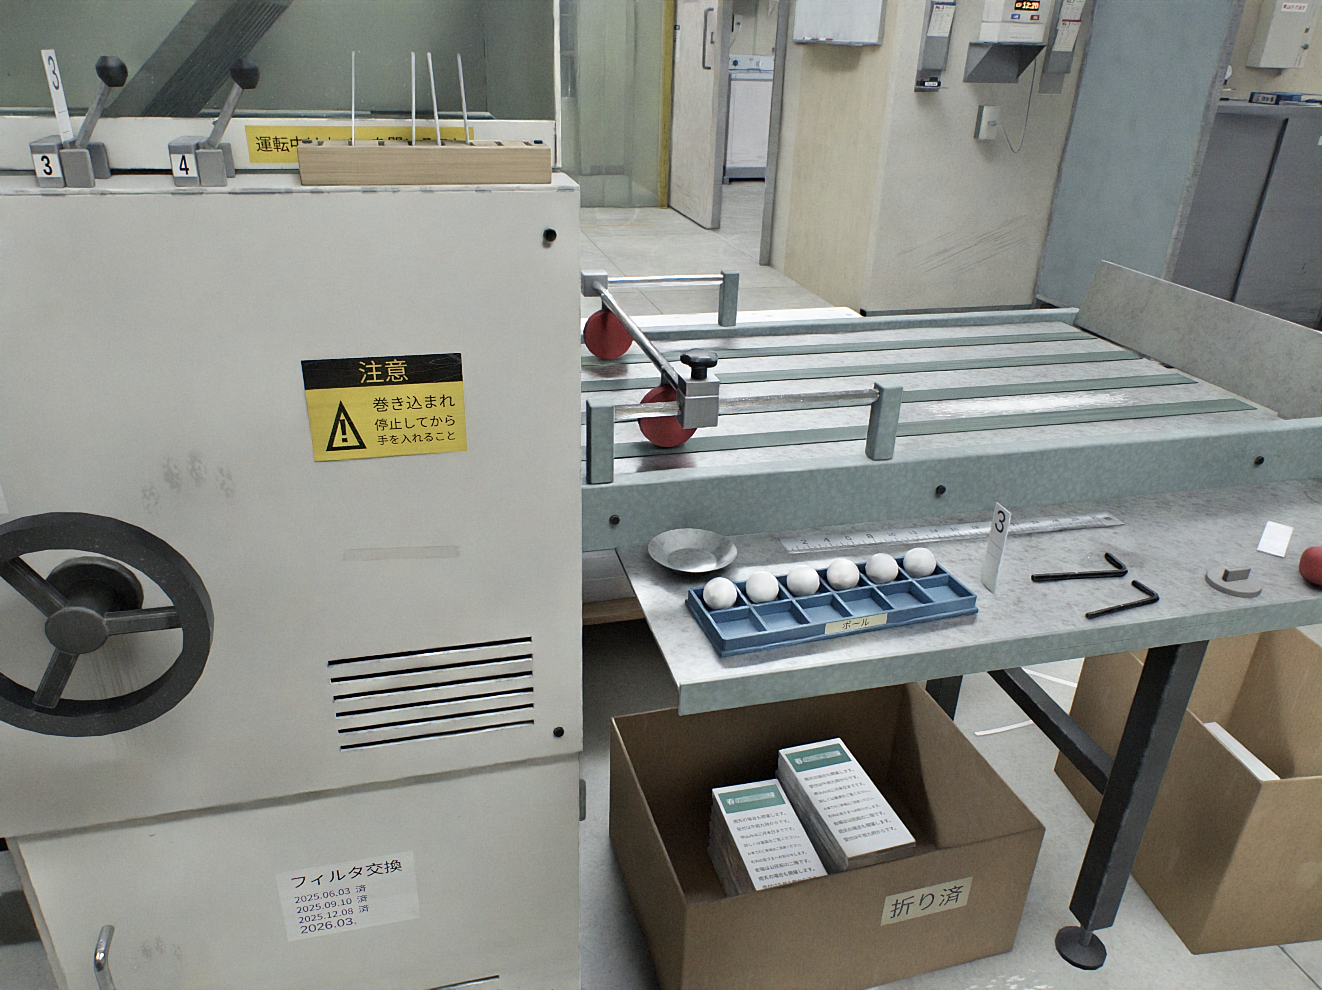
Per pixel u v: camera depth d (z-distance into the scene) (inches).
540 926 35.01
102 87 21.19
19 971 47.61
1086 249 149.78
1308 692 56.56
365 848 31.41
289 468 25.03
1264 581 30.73
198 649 24.46
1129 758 44.50
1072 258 153.06
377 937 33.24
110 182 22.10
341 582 26.81
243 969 32.35
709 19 214.32
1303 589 30.34
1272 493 36.83
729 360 44.06
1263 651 59.85
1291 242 151.33
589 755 62.91
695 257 201.97
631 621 77.27
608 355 43.13
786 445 35.12
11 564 22.59
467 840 32.36
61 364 22.57
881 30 144.28
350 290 23.48
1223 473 37.09
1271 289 154.35
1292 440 37.25
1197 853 49.66
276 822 30.08
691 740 55.31
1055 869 55.36
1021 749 64.65
